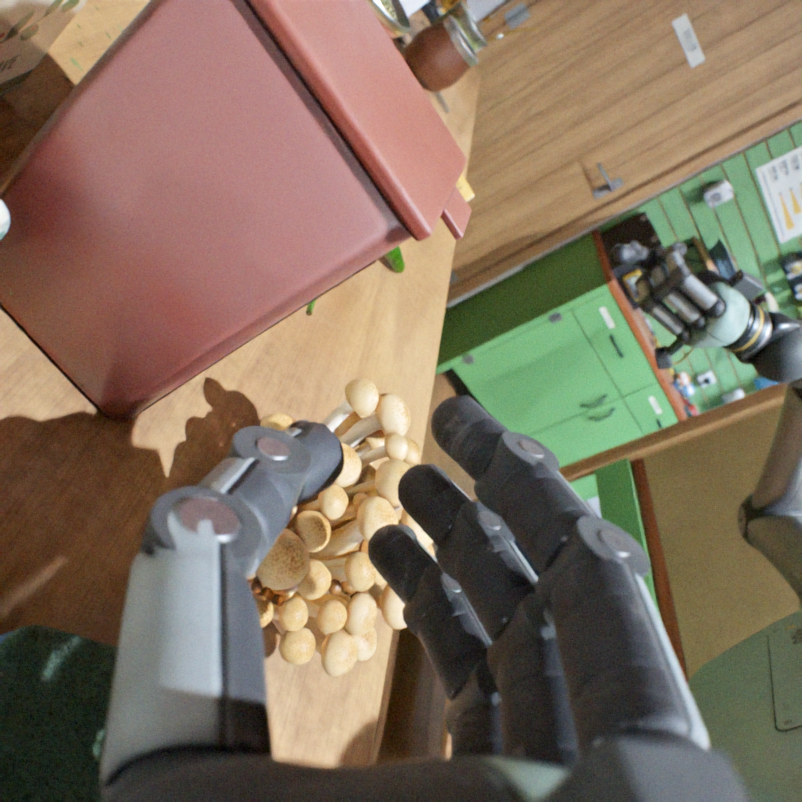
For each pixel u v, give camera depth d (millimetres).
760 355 660
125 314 183
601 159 2540
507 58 2335
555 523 125
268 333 315
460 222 181
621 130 2448
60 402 199
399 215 148
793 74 2194
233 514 112
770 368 654
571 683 95
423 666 1813
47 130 154
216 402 264
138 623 88
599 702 86
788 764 276
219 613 90
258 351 302
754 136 2359
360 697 264
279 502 128
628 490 1542
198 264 167
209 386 264
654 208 2621
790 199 2488
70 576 179
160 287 174
